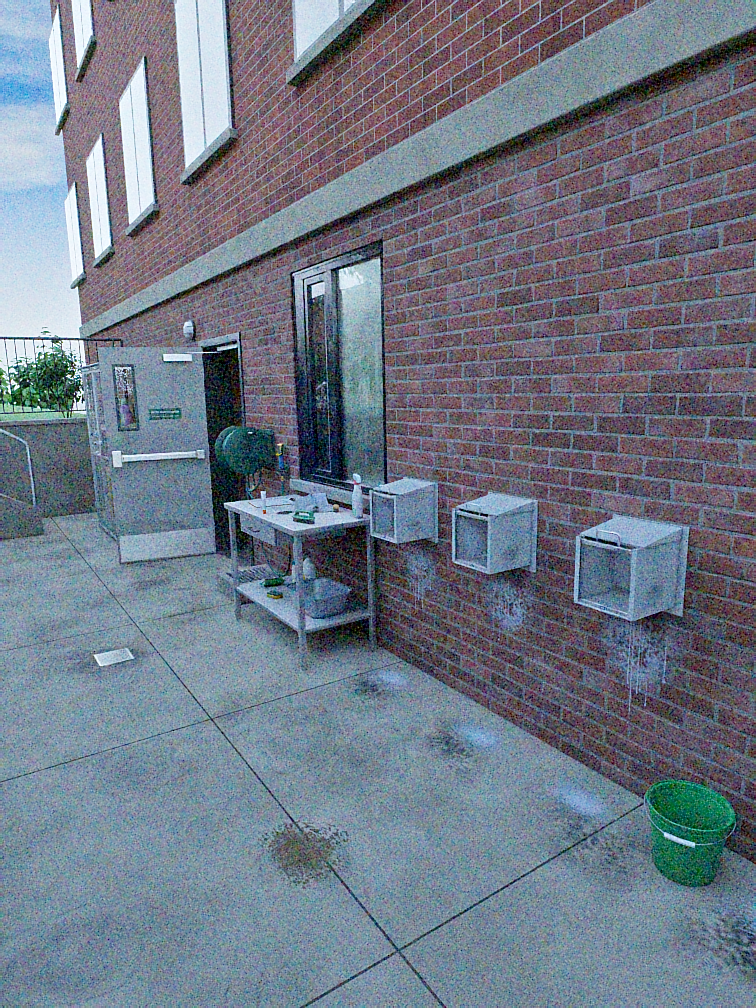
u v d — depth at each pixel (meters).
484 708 3.238
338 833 2.347
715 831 1.967
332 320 4.072
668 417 2.208
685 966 1.768
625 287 2.285
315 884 2.104
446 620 3.427
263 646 4.088
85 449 8.694
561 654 2.761
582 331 2.460
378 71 3.318
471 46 2.750
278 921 1.958
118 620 4.610
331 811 2.471
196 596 5.117
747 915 1.933
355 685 3.523
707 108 1.963
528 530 2.801
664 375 2.198
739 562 2.061
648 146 2.142
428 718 3.153
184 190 6.030
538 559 2.805
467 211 2.906
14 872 2.177
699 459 2.133
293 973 1.779
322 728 3.082
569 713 2.763
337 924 1.943
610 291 2.338
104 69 7.983
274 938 1.897
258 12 4.349
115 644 4.169
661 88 2.074
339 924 1.943
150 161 6.721
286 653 3.971
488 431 2.970
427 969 1.783
